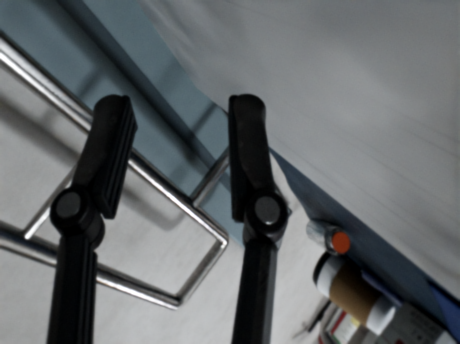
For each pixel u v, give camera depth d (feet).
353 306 1.445
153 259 1.996
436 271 0.514
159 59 1.390
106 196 0.296
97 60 1.231
